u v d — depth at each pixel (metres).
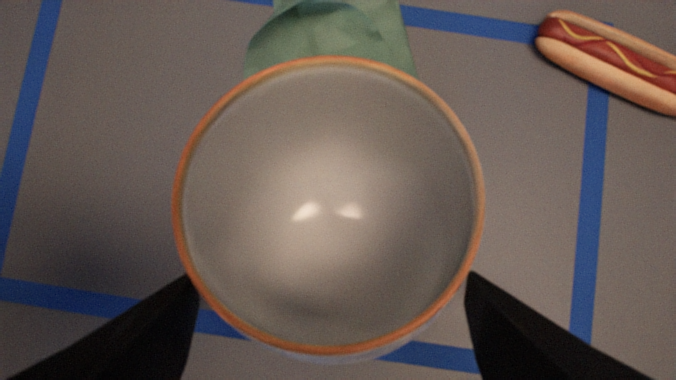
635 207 0.410
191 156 0.107
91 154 0.419
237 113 0.118
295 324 0.157
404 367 0.393
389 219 0.172
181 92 0.426
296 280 0.167
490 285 0.115
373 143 0.157
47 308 0.401
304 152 0.163
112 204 0.413
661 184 0.413
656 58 0.402
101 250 0.407
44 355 0.395
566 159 0.416
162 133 0.421
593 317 0.398
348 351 0.093
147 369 0.096
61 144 0.420
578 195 0.412
